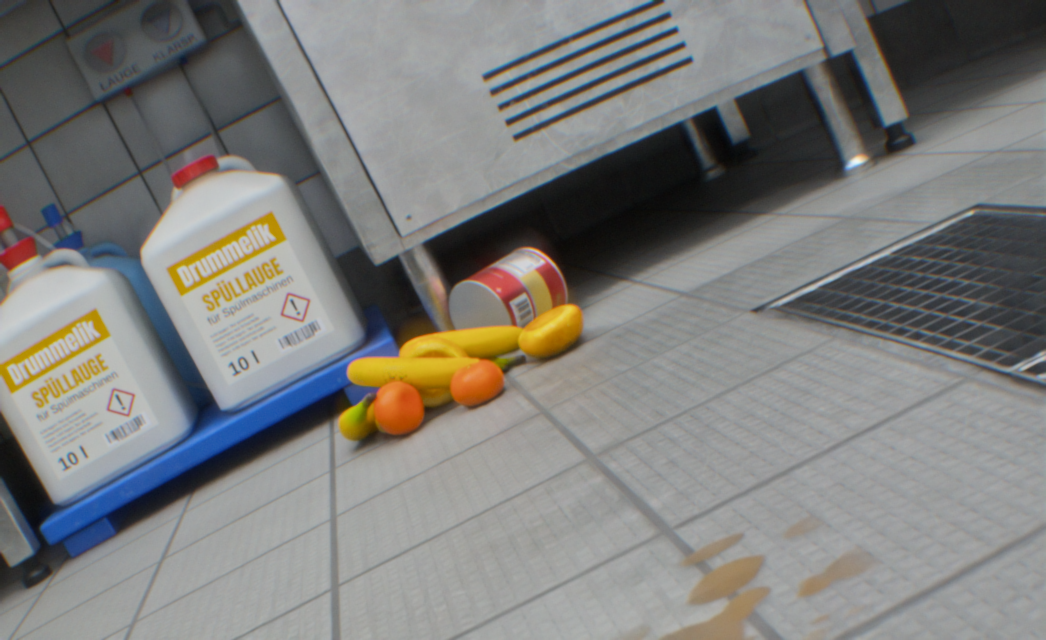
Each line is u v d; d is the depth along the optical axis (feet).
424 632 2.300
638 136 4.561
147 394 4.971
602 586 2.092
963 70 6.576
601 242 6.204
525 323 4.443
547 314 4.098
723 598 1.826
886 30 6.812
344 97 4.360
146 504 5.441
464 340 4.166
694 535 2.099
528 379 3.903
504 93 4.409
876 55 4.643
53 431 4.957
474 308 4.467
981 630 1.400
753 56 4.435
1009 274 2.607
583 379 3.544
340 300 4.938
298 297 4.886
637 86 4.441
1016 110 4.525
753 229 4.554
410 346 4.119
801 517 1.950
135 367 4.932
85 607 4.050
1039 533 1.526
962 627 1.427
